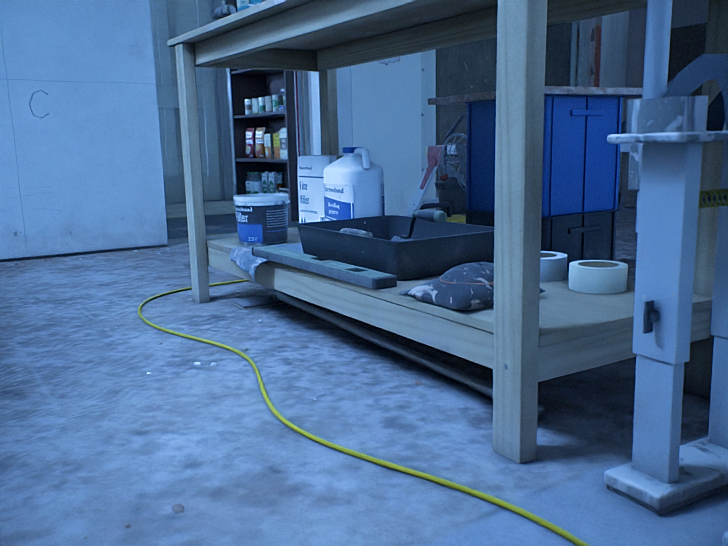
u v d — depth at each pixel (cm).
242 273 209.4
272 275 192.0
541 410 130.0
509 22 104.0
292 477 110.3
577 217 190.5
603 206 195.4
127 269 301.8
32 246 334.3
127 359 173.8
